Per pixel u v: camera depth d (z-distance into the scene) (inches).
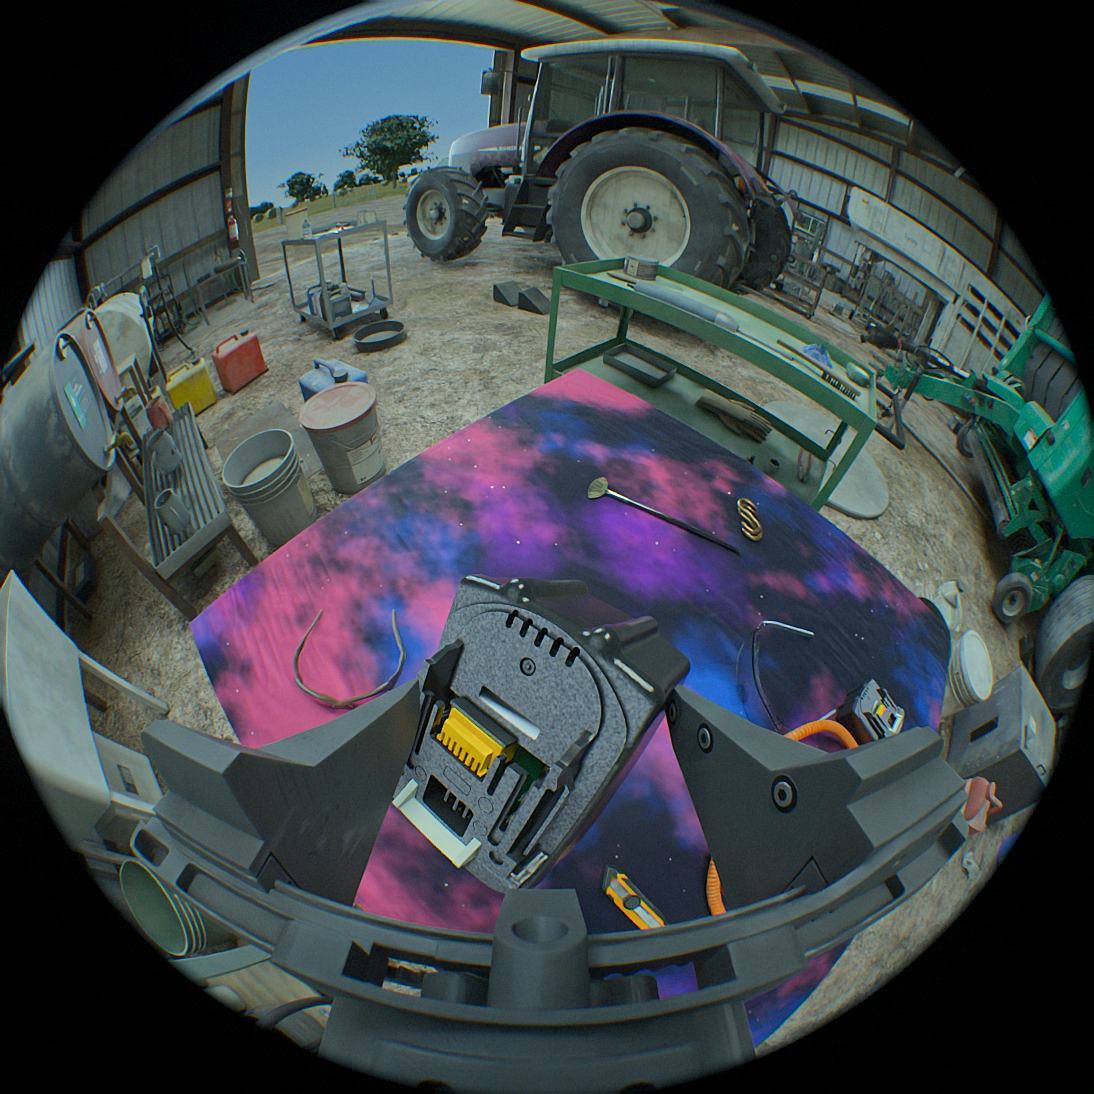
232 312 131.87
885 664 18.52
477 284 129.90
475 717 4.46
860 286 269.40
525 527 23.52
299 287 142.97
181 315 125.91
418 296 120.93
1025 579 40.70
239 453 47.64
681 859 12.77
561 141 77.52
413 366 87.56
